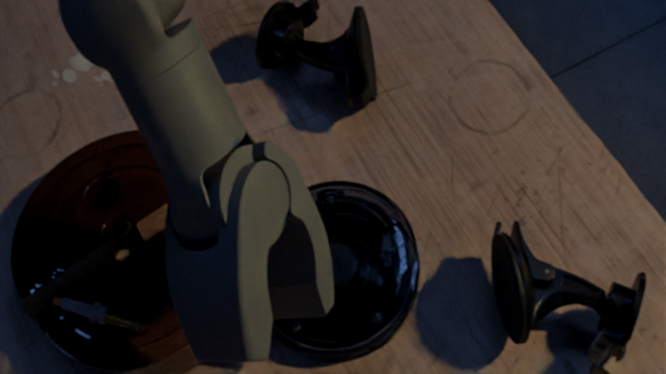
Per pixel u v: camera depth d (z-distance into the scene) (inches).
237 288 25.19
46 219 32.34
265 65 35.03
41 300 31.47
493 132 33.39
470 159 33.00
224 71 36.23
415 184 32.83
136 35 24.08
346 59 33.23
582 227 31.25
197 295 26.33
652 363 28.85
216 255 25.76
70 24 24.49
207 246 26.73
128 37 24.12
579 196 31.78
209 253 25.96
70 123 36.06
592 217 31.36
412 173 33.05
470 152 33.13
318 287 27.48
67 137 35.77
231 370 30.56
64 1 24.26
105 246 31.60
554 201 31.82
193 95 25.05
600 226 31.18
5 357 31.85
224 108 25.72
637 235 30.85
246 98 35.50
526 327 27.77
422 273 31.24
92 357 29.85
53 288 31.47
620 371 28.87
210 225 25.98
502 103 33.90
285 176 26.68
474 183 32.54
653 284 30.01
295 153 34.08
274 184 26.29
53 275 31.25
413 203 32.50
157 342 29.76
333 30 36.45
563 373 29.07
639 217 31.14
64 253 31.56
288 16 35.17
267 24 34.32
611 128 70.47
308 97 35.15
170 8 25.19
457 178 32.72
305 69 35.76
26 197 34.75
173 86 24.81
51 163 35.31
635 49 73.43
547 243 31.15
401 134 33.86
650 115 70.54
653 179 68.07
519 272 27.55
